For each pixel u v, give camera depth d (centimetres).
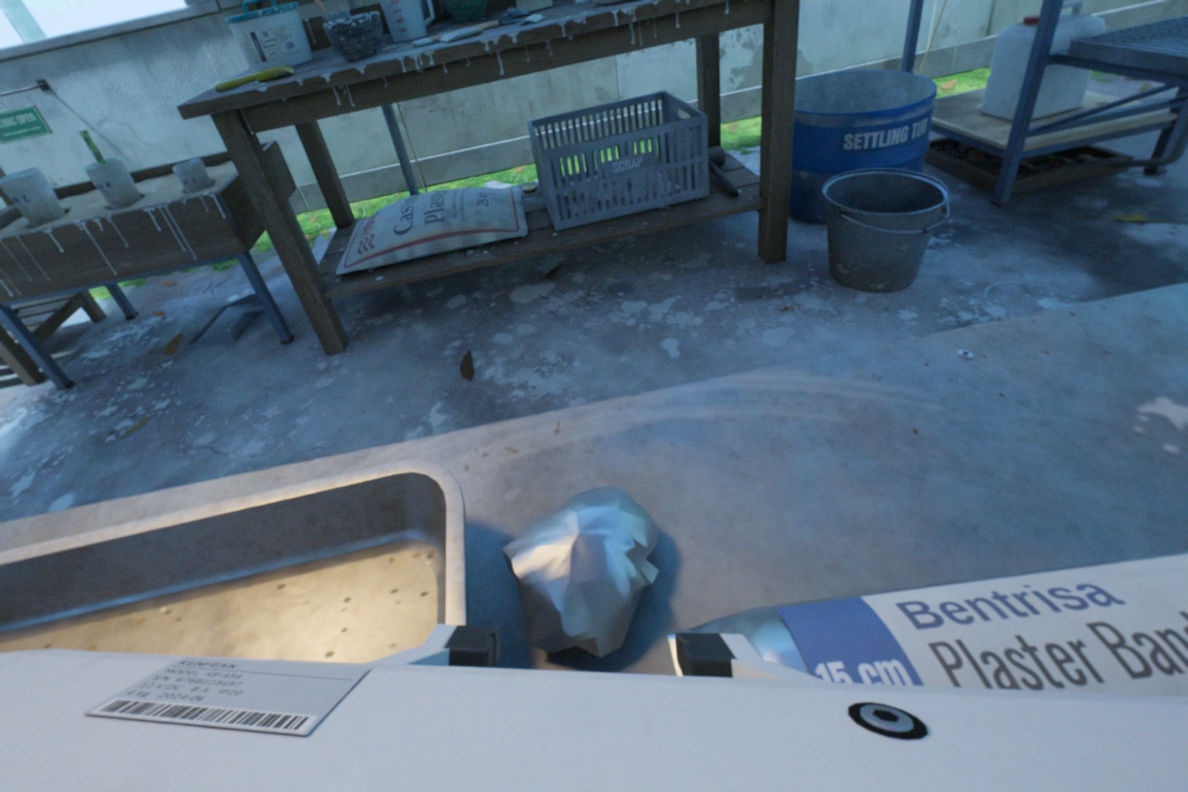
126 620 25.9
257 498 25.9
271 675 7.8
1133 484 22.7
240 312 209.2
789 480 25.7
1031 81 154.5
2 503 144.9
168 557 26.1
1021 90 158.0
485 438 31.6
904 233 136.9
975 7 267.1
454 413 141.5
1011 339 30.4
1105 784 5.5
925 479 24.5
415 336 174.4
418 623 23.2
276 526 26.0
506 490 28.3
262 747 6.1
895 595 16.4
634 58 266.4
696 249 186.8
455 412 141.7
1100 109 143.5
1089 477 23.2
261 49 149.1
